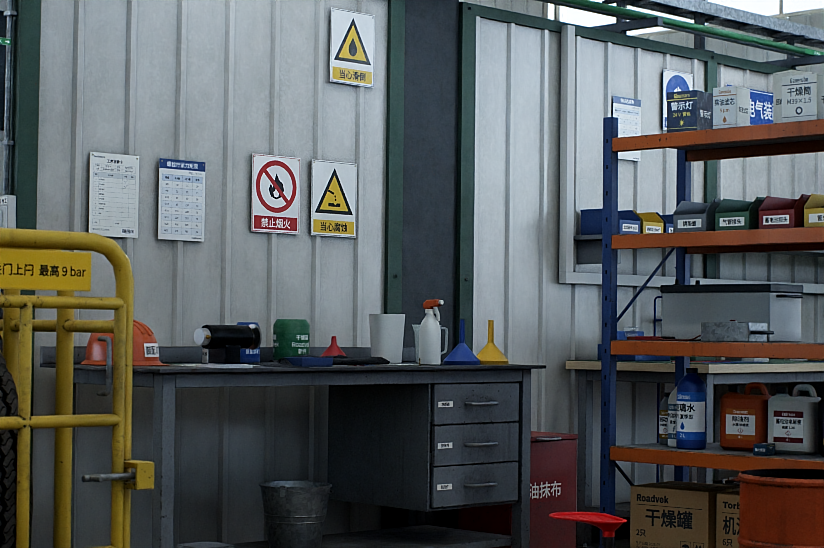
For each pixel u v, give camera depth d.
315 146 6.800
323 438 6.818
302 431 6.742
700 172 8.578
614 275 6.495
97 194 6.073
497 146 7.546
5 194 5.854
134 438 6.189
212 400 6.437
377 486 6.366
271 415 6.615
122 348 4.412
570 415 7.858
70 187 6.014
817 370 7.789
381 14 7.071
